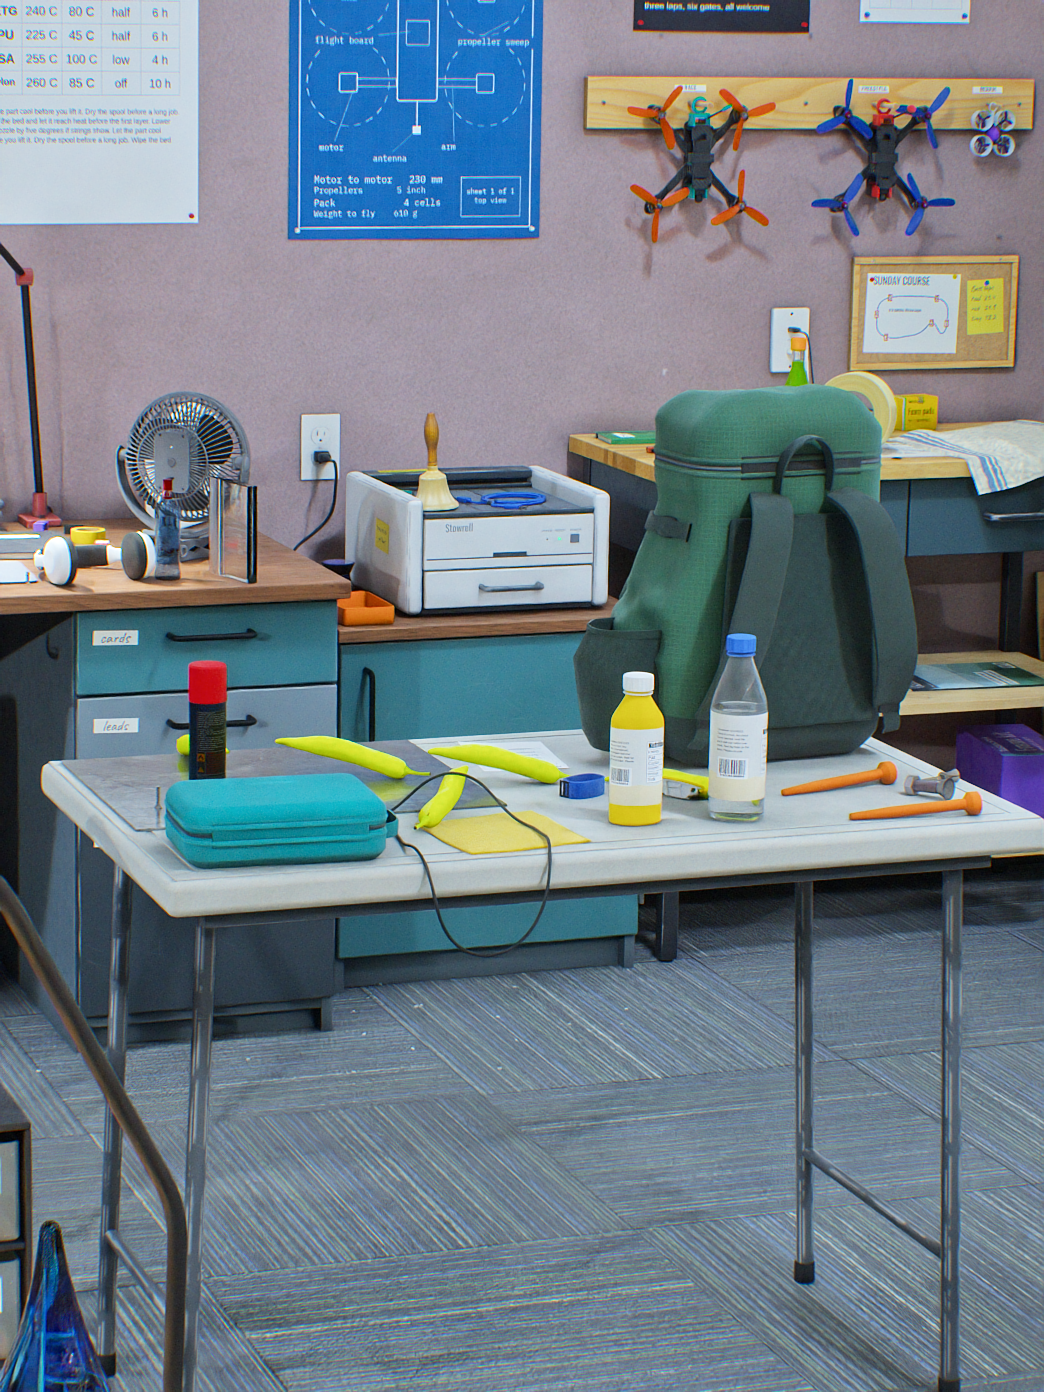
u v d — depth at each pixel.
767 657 4.266
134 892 5.551
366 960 5.983
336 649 5.589
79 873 5.514
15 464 6.052
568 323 6.352
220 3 6.020
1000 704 6.291
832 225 6.494
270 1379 4.330
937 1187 5.055
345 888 3.803
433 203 6.216
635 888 3.974
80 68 5.958
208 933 3.876
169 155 6.039
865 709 4.342
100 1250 4.302
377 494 5.995
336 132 6.133
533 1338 4.474
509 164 6.252
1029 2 6.544
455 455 6.327
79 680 5.453
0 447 6.038
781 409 4.230
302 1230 4.837
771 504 4.203
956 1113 4.222
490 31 6.193
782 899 6.593
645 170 6.346
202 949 3.879
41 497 6.011
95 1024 5.594
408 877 3.826
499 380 6.328
